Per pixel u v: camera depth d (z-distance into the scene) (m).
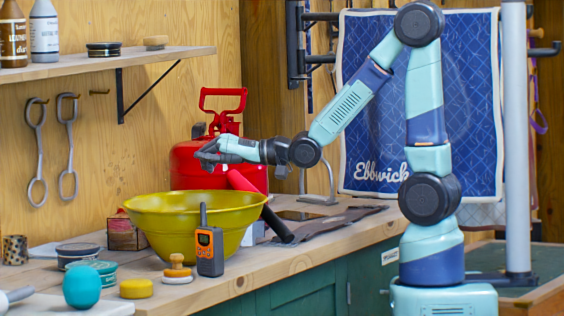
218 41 4.598
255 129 4.702
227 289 3.454
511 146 3.652
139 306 3.237
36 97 3.883
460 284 3.652
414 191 3.637
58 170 3.988
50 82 3.956
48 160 3.954
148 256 3.760
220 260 3.487
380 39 4.477
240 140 3.759
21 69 3.563
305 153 3.713
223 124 4.056
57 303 3.124
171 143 4.405
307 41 4.908
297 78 4.674
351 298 3.980
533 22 6.630
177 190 4.006
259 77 4.679
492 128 4.324
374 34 4.504
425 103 3.632
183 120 4.453
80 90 4.058
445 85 4.387
